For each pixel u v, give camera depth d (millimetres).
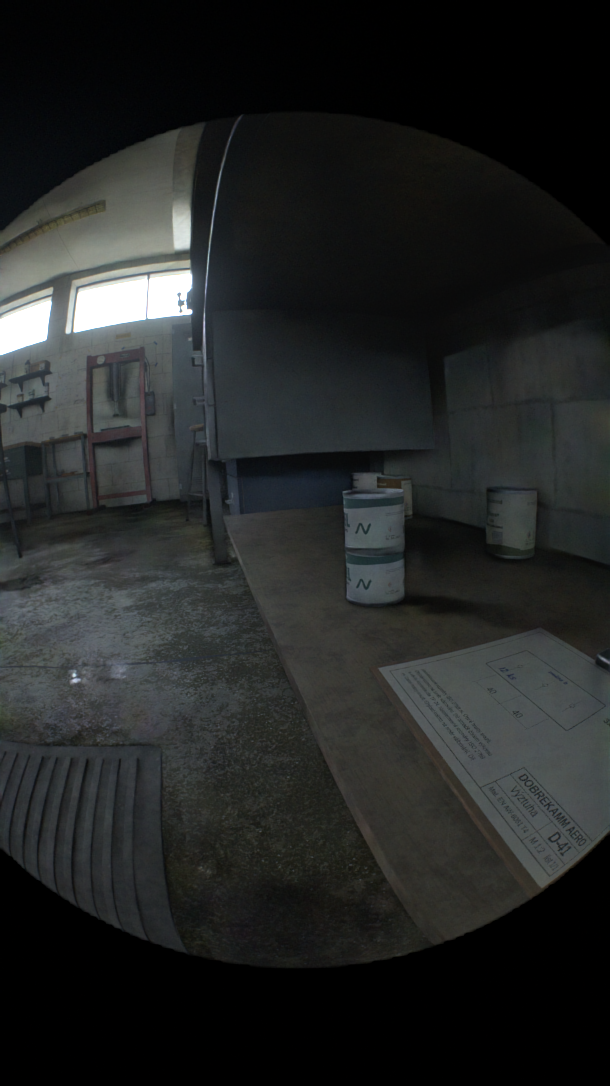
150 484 3997
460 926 81
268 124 214
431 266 713
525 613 449
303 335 962
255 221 529
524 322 741
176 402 3868
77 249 2949
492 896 100
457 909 100
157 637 859
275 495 1660
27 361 3620
